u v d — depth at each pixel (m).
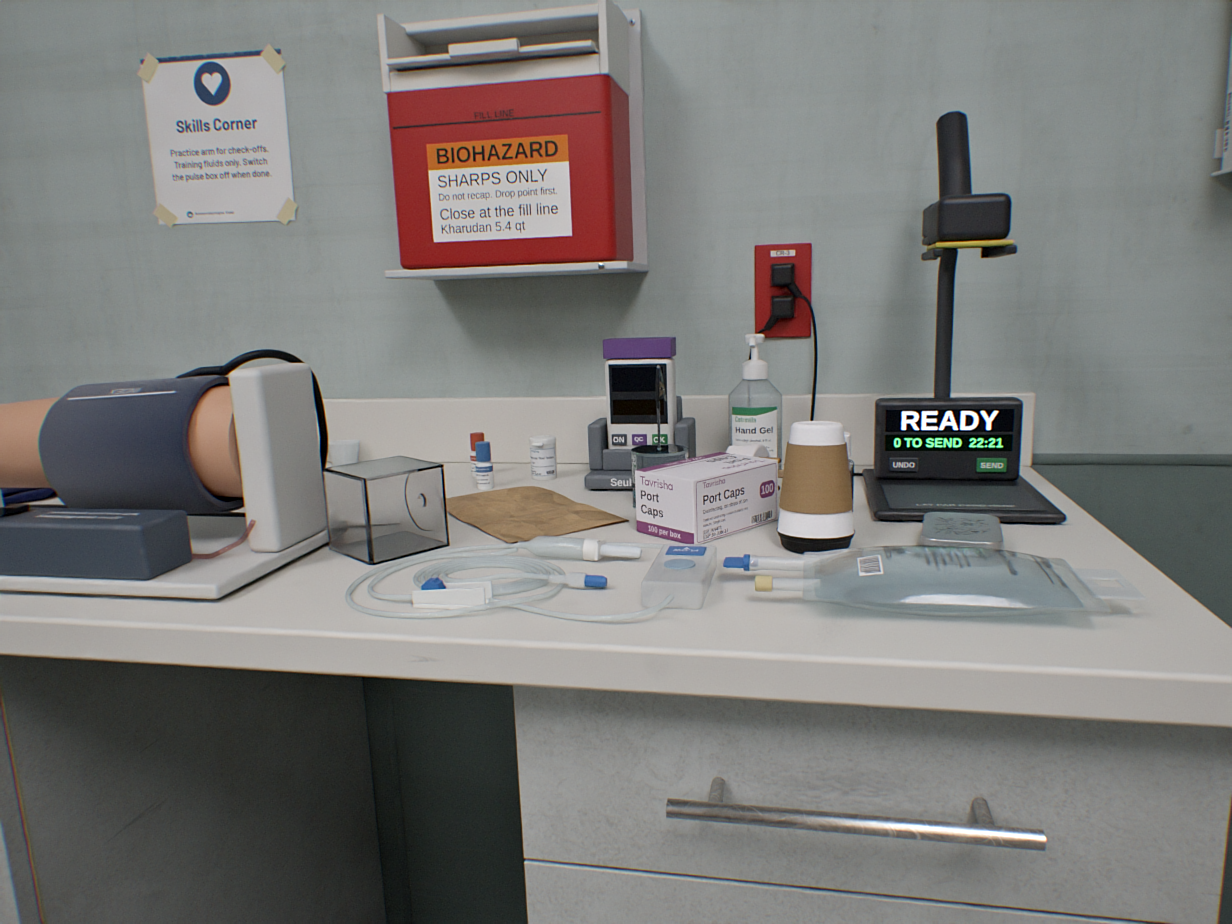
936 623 0.570
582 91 0.959
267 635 0.598
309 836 1.176
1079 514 0.828
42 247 1.281
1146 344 1.016
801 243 1.065
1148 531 1.055
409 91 0.997
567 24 1.024
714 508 0.774
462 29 1.030
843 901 0.589
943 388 0.962
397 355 1.204
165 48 1.183
